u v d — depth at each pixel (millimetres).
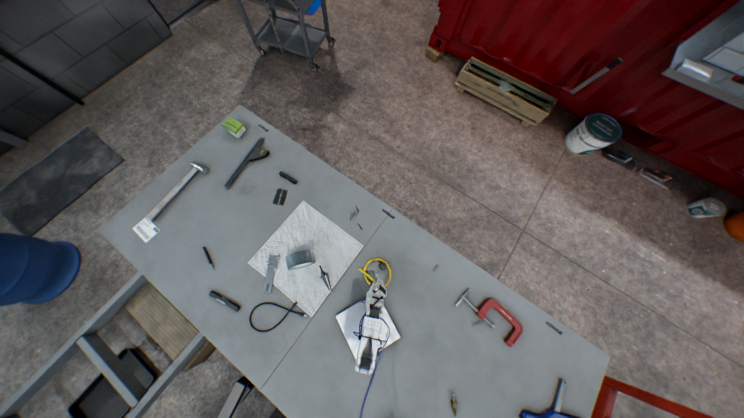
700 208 1750
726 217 1803
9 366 1472
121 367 1279
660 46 1432
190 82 2231
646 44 1446
